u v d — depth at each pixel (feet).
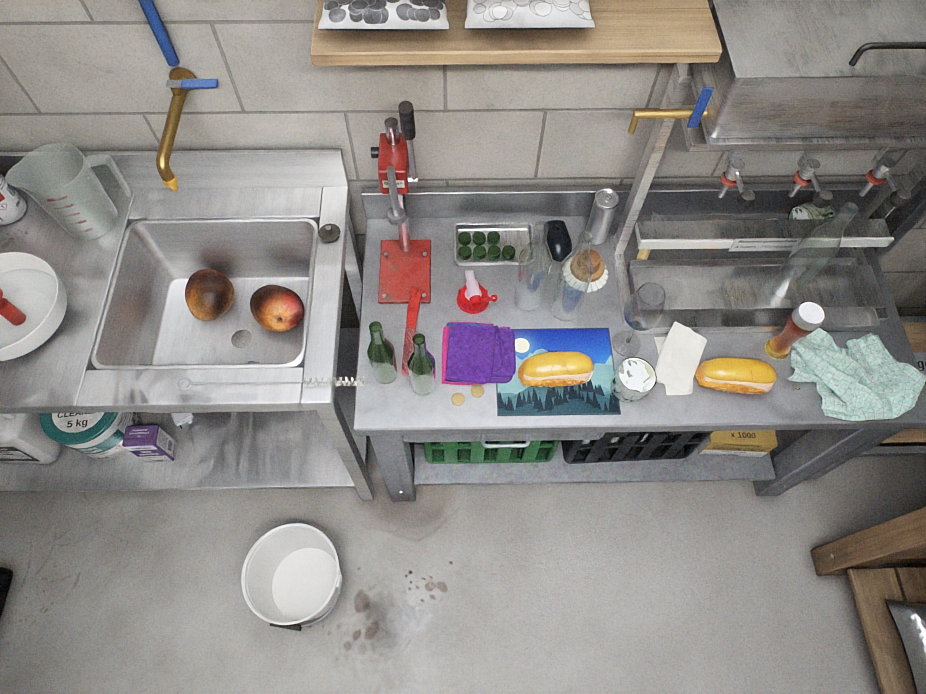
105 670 6.372
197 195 5.366
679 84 3.952
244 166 5.185
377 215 5.715
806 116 3.526
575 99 4.726
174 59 4.288
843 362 4.986
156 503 7.132
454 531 7.003
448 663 6.410
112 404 4.504
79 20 4.108
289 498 7.162
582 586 6.748
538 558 6.876
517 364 5.077
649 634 6.539
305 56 4.367
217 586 6.735
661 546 6.938
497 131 4.987
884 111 3.504
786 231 5.074
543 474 6.695
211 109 4.754
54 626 6.554
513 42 3.225
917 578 6.237
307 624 6.167
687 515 7.092
